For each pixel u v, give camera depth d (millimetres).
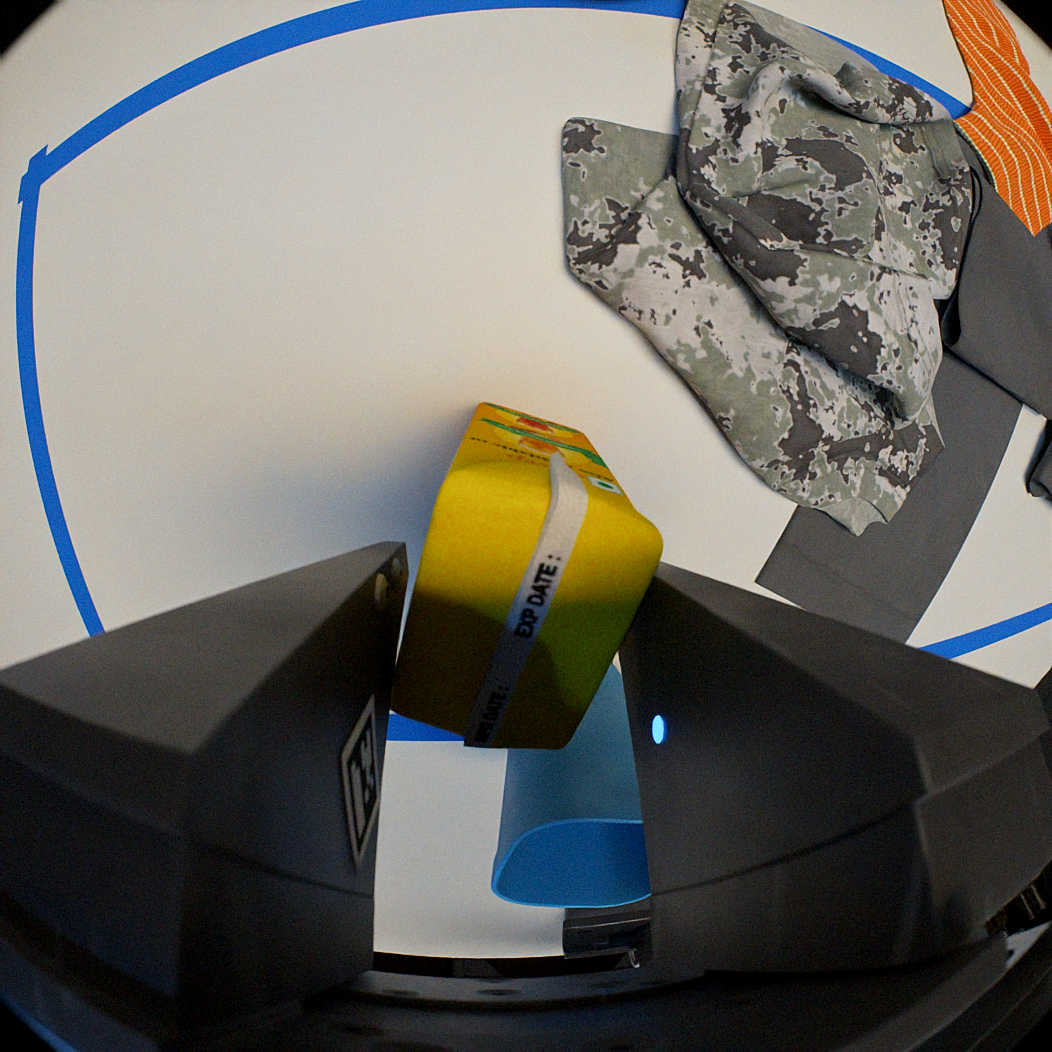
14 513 178
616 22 115
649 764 81
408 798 259
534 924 343
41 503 178
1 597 200
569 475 86
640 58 123
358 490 187
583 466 124
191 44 97
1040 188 108
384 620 87
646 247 136
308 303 158
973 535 209
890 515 195
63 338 147
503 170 143
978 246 127
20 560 190
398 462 183
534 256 156
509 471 86
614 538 84
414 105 130
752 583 211
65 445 168
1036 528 212
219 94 114
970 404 177
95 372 157
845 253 120
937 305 158
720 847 51
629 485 191
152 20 79
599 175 137
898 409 153
